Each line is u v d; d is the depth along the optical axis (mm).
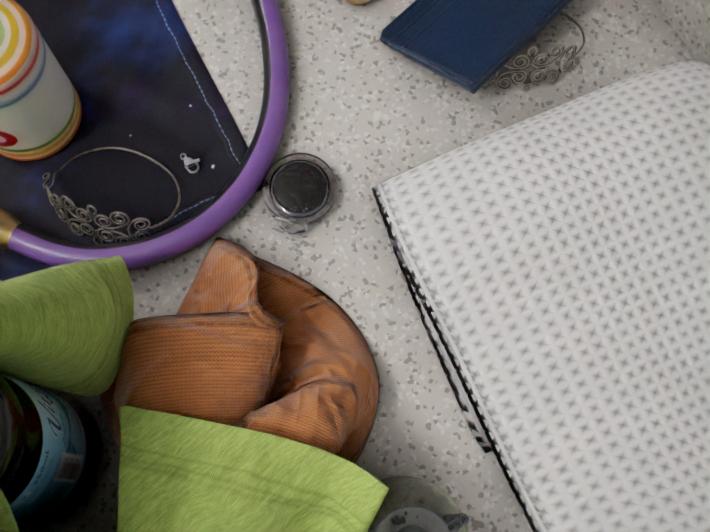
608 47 432
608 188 366
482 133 417
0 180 401
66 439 316
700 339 364
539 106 422
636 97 381
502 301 372
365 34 430
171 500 300
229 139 410
